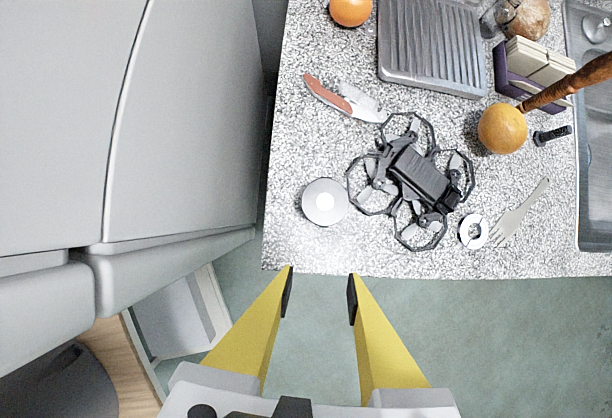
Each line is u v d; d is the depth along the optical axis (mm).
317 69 383
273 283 138
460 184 392
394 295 1295
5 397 289
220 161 538
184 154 349
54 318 130
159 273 297
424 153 389
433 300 1306
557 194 404
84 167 159
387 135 375
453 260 389
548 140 376
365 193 369
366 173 384
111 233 200
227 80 512
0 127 92
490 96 399
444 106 393
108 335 443
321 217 329
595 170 597
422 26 370
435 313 1306
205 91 397
